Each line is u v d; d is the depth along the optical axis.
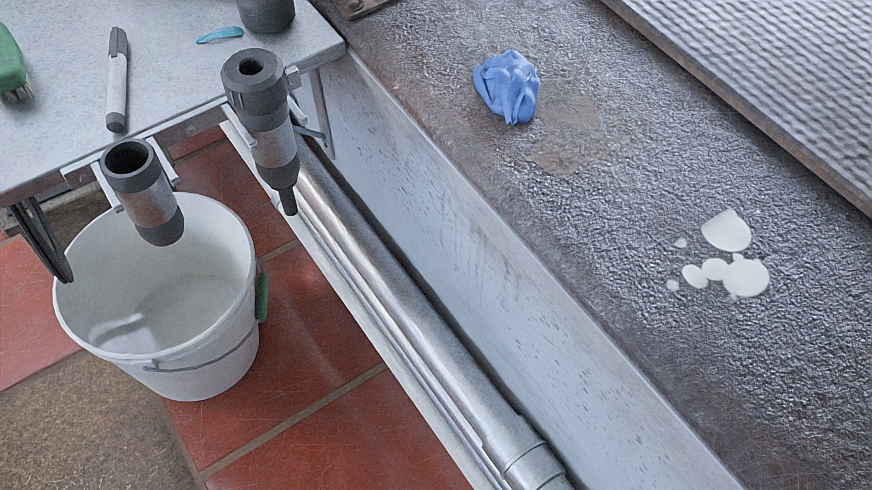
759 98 0.702
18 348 1.422
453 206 0.761
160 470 1.292
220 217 1.302
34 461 1.302
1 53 0.730
